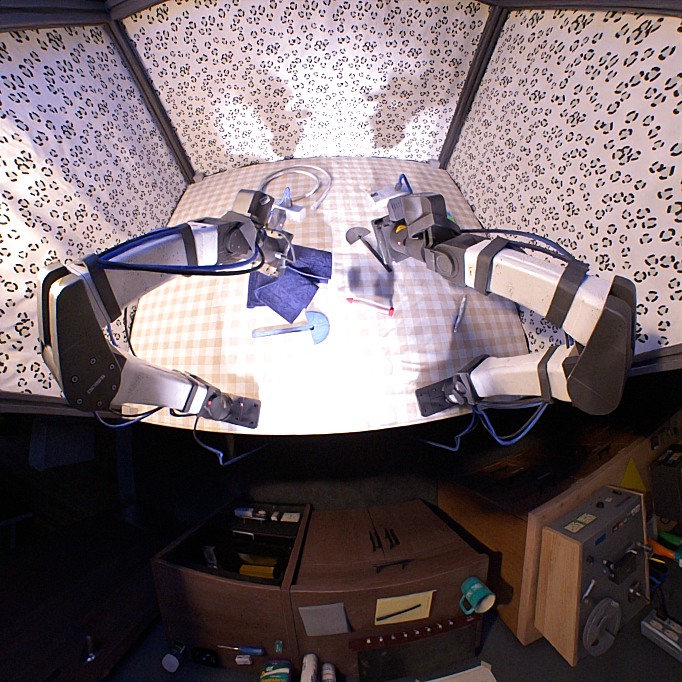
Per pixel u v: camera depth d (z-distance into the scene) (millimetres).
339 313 554
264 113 563
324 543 716
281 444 1270
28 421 1079
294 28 278
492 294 584
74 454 894
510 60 243
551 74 183
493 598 285
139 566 479
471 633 267
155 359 508
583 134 190
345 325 545
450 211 700
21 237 161
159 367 251
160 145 506
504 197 526
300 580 458
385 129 678
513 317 561
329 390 495
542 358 208
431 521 796
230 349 522
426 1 200
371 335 537
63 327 84
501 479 809
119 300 144
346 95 527
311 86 482
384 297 570
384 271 596
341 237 635
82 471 1022
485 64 312
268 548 649
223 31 251
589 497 372
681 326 114
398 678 218
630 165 136
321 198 679
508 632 271
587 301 116
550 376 187
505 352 525
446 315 557
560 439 991
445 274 289
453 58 337
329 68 416
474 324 550
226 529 732
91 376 115
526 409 1313
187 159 662
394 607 355
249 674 233
